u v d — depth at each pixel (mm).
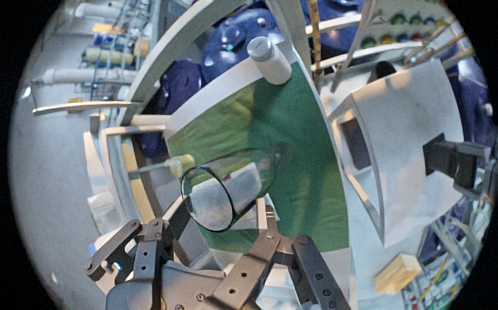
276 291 367
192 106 366
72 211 1473
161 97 2337
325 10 1052
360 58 1305
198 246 5389
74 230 1316
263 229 79
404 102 166
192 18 127
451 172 70
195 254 5070
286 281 277
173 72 2418
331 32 1209
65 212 1212
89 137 200
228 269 390
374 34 271
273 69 195
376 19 176
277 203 307
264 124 287
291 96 254
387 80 176
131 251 61
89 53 846
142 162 4393
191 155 396
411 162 178
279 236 71
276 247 64
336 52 1391
